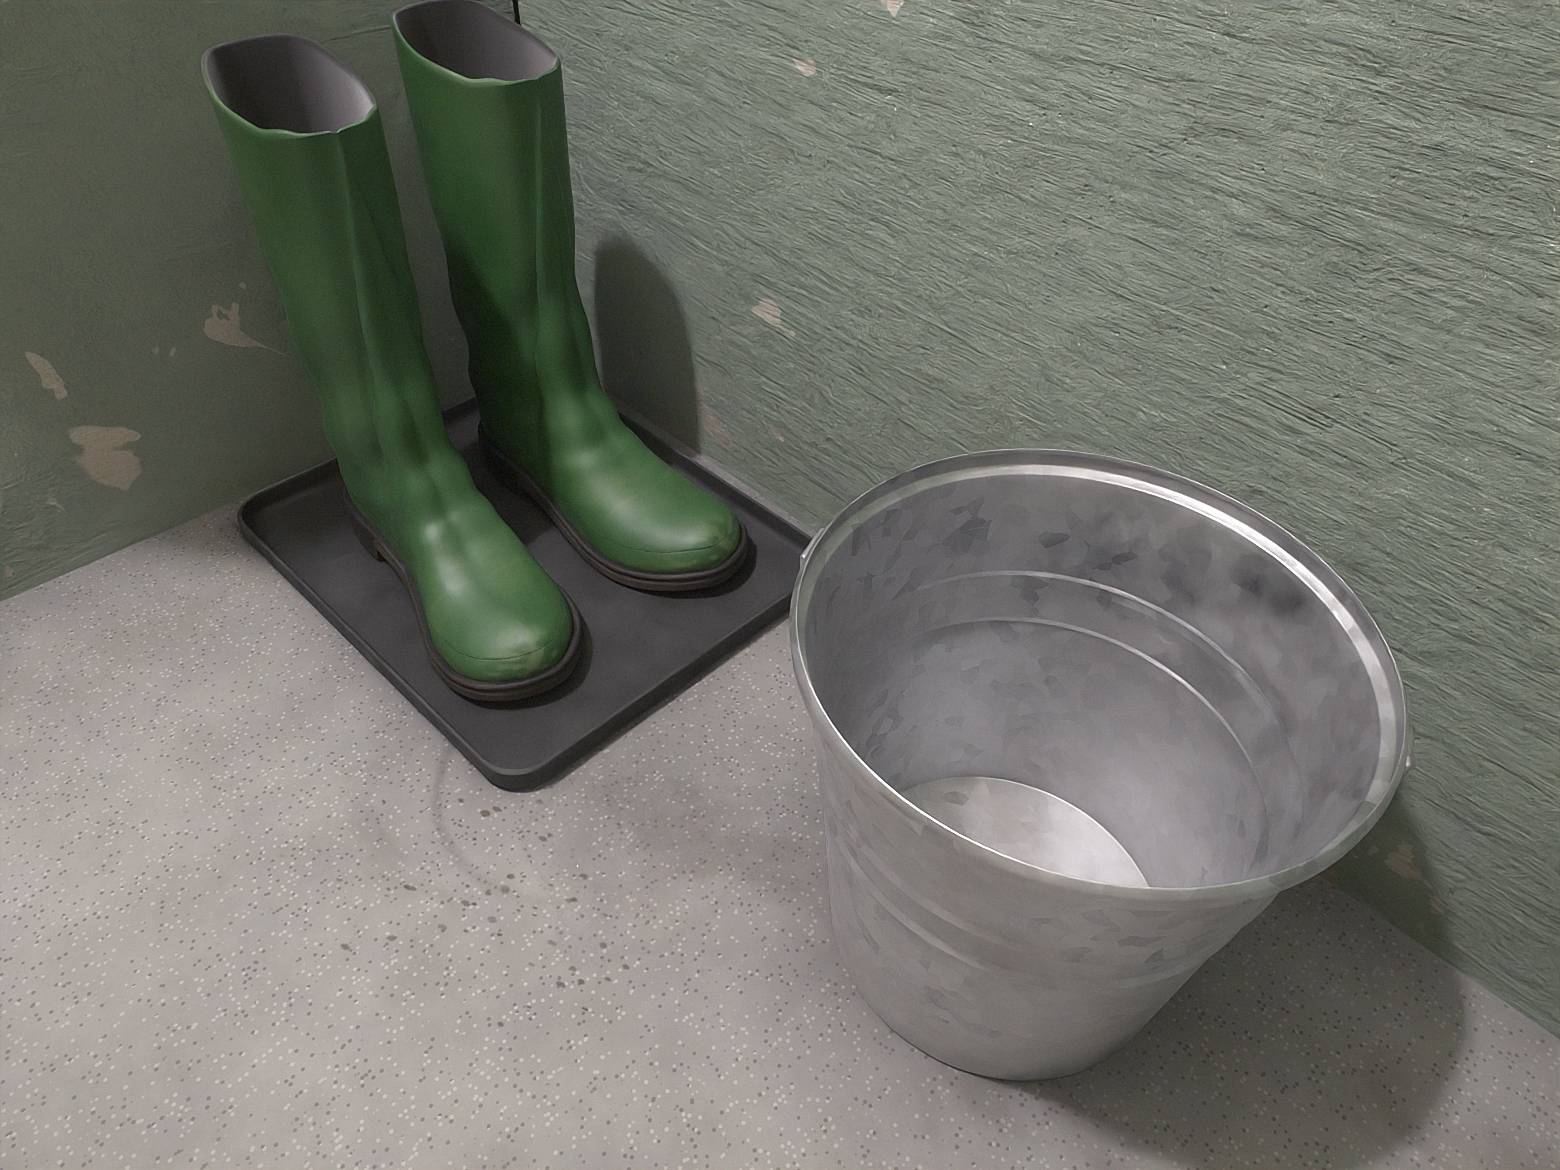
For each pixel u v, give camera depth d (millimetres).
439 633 788
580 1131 583
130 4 712
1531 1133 599
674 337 959
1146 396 635
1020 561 642
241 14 760
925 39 627
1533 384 485
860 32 658
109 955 646
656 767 757
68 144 728
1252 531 577
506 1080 601
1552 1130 601
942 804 738
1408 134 474
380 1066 604
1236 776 606
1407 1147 592
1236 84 516
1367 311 522
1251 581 580
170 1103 587
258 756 753
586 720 780
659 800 738
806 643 516
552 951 656
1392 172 486
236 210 825
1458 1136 597
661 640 840
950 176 661
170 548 902
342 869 692
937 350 738
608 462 877
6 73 686
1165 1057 622
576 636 804
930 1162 578
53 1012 621
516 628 769
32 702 781
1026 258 649
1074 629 666
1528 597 530
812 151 733
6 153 707
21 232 735
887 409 803
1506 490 514
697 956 657
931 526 613
